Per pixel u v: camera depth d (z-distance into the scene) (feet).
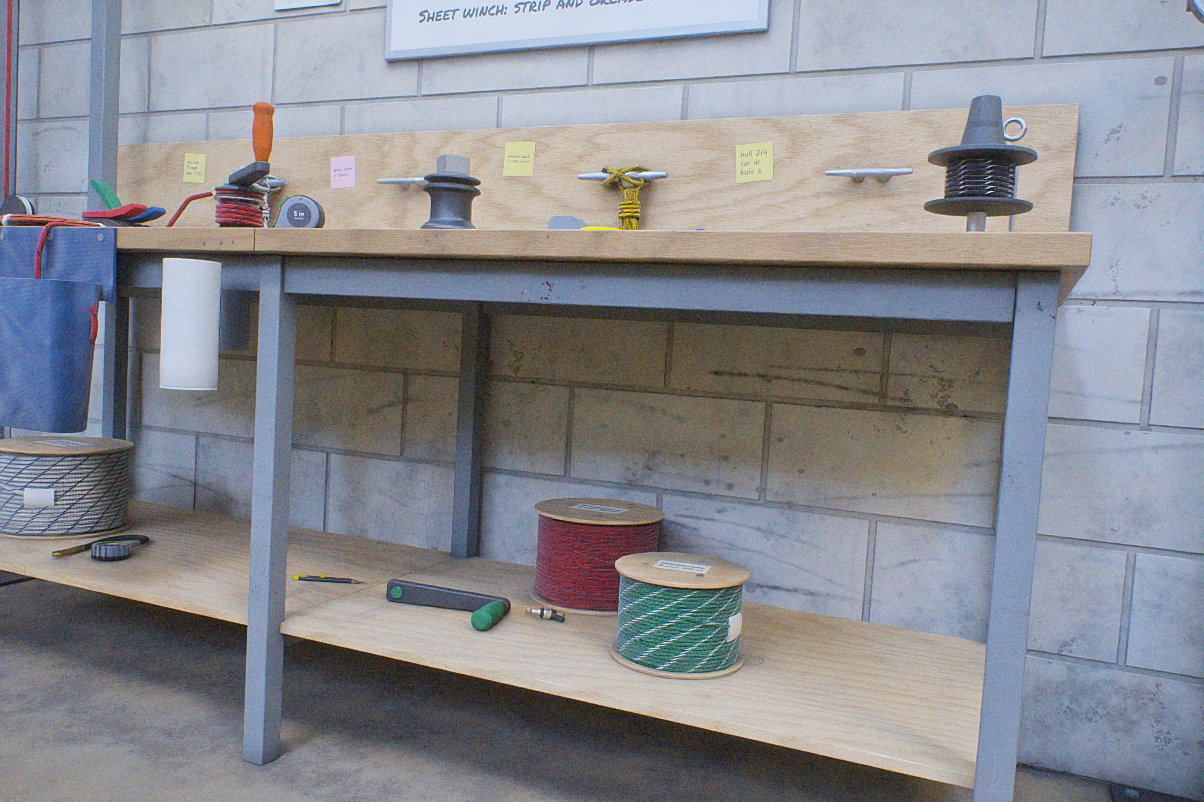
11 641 6.998
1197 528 5.418
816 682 4.839
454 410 7.407
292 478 8.083
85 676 6.405
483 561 7.035
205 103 8.334
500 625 5.487
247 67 8.129
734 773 5.513
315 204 5.335
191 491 8.564
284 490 5.241
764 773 5.536
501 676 4.729
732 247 3.941
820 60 6.179
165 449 8.677
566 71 6.917
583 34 6.792
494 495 7.286
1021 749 5.836
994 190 3.995
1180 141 5.385
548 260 4.482
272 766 5.258
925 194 5.829
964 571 5.931
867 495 6.156
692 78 6.539
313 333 7.940
